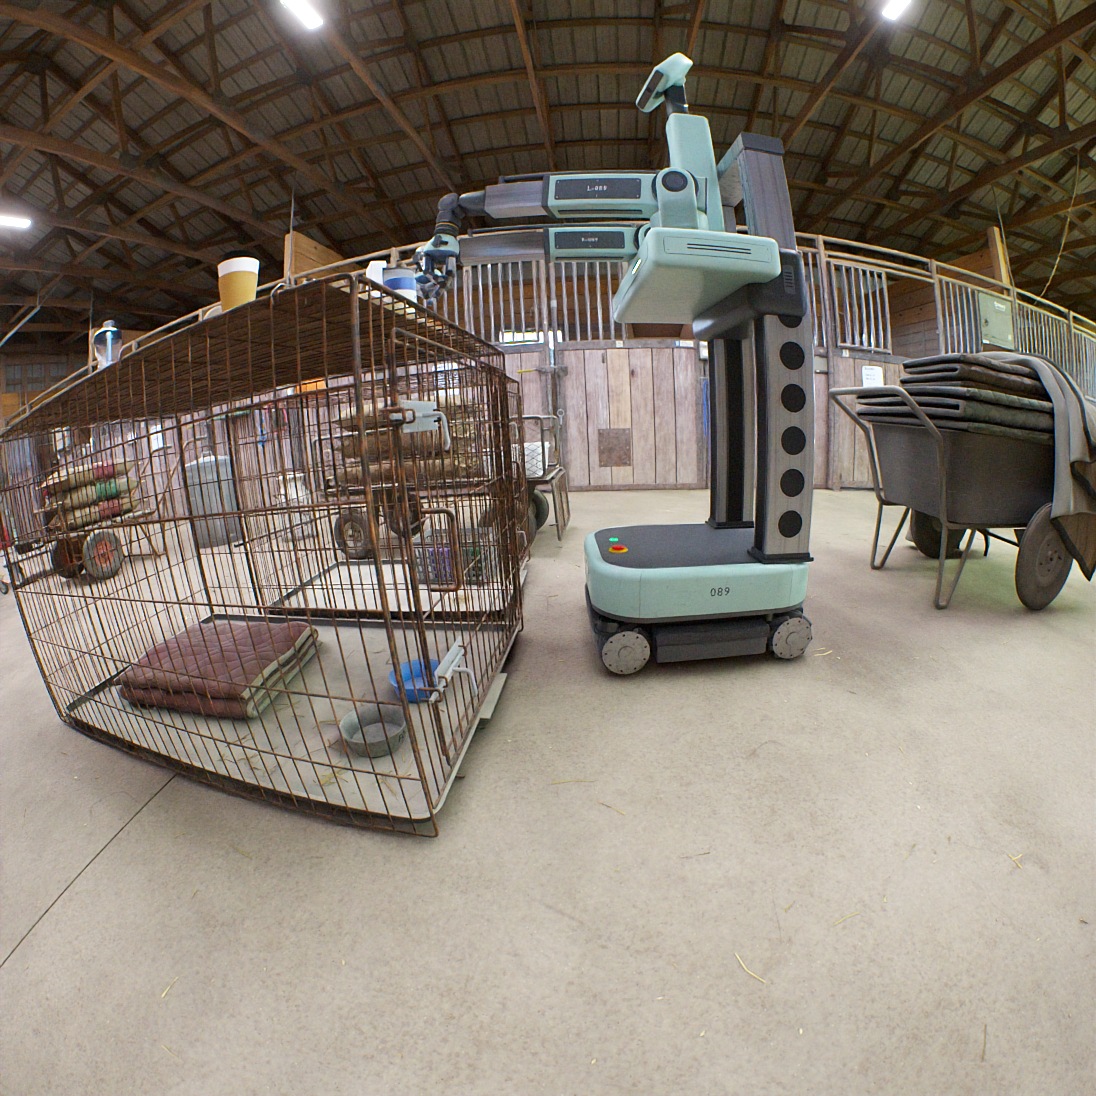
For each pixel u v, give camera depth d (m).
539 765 0.819
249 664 0.991
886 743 0.740
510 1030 0.348
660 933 0.468
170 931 0.387
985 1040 0.169
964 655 0.974
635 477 3.851
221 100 1.914
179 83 1.440
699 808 0.680
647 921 0.489
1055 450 0.967
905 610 1.294
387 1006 0.366
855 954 0.368
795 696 0.949
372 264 0.803
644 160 4.799
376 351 0.917
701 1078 0.268
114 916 0.368
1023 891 0.332
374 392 0.496
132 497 2.480
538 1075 0.292
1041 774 0.515
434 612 1.468
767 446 0.973
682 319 1.273
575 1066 0.302
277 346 0.705
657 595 1.031
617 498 3.515
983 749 0.639
